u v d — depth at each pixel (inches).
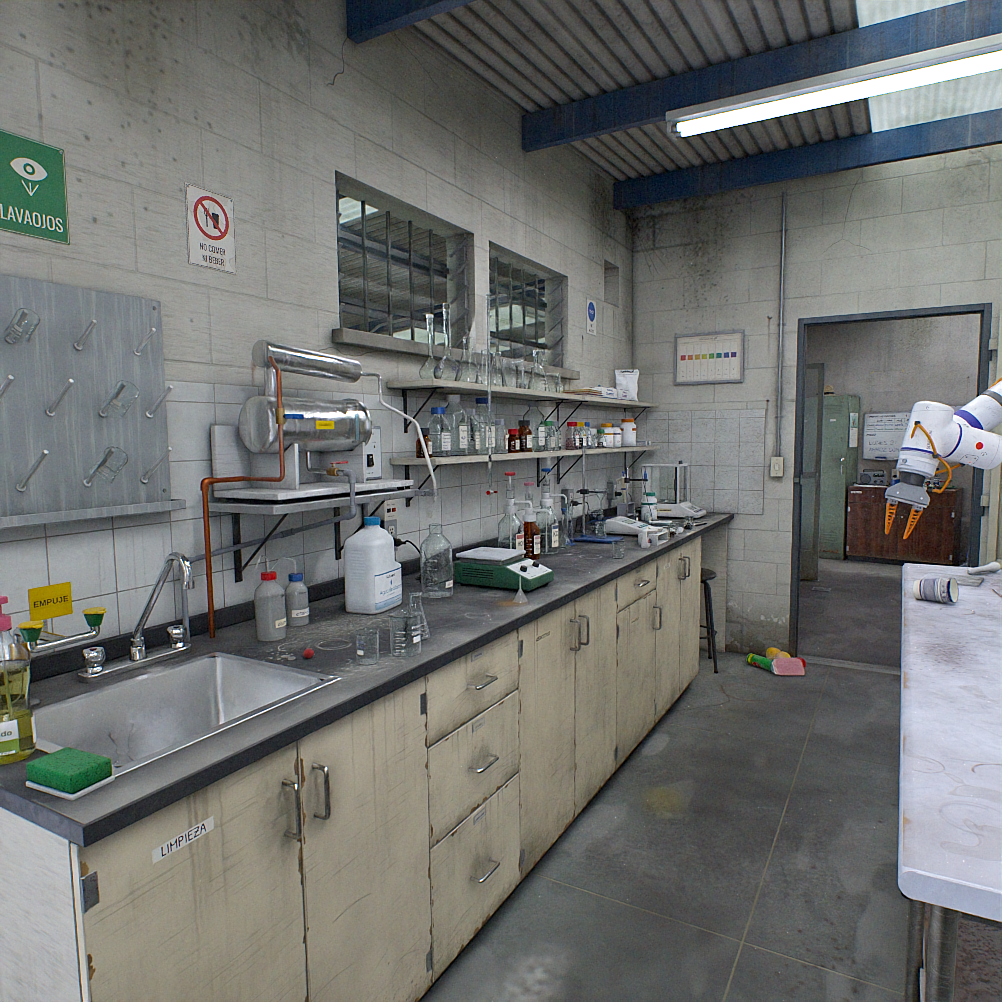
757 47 107.28
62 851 37.81
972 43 94.46
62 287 59.66
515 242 129.03
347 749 55.31
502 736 77.27
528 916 81.77
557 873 89.78
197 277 71.79
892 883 86.81
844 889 85.81
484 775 74.16
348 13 88.70
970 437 74.87
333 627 74.64
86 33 61.19
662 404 183.22
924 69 97.89
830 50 103.97
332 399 89.07
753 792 109.45
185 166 70.10
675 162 158.72
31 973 40.83
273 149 79.64
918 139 138.81
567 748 92.90
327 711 52.06
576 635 94.09
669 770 117.01
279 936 49.77
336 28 87.47
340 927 55.35
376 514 96.95
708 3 94.97
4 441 56.24
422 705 63.83
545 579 92.93
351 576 79.87
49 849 38.48
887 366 302.80
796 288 165.14
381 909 59.79
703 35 103.23
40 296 58.17
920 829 35.38
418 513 105.84
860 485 303.68
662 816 102.91
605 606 103.02
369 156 93.70
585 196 155.70
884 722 135.15
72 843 37.36
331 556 89.98
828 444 305.70
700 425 178.66
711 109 111.63
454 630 72.97
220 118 73.41
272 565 81.55
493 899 76.88
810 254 163.04
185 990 43.16
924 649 64.66
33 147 57.80
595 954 75.61
